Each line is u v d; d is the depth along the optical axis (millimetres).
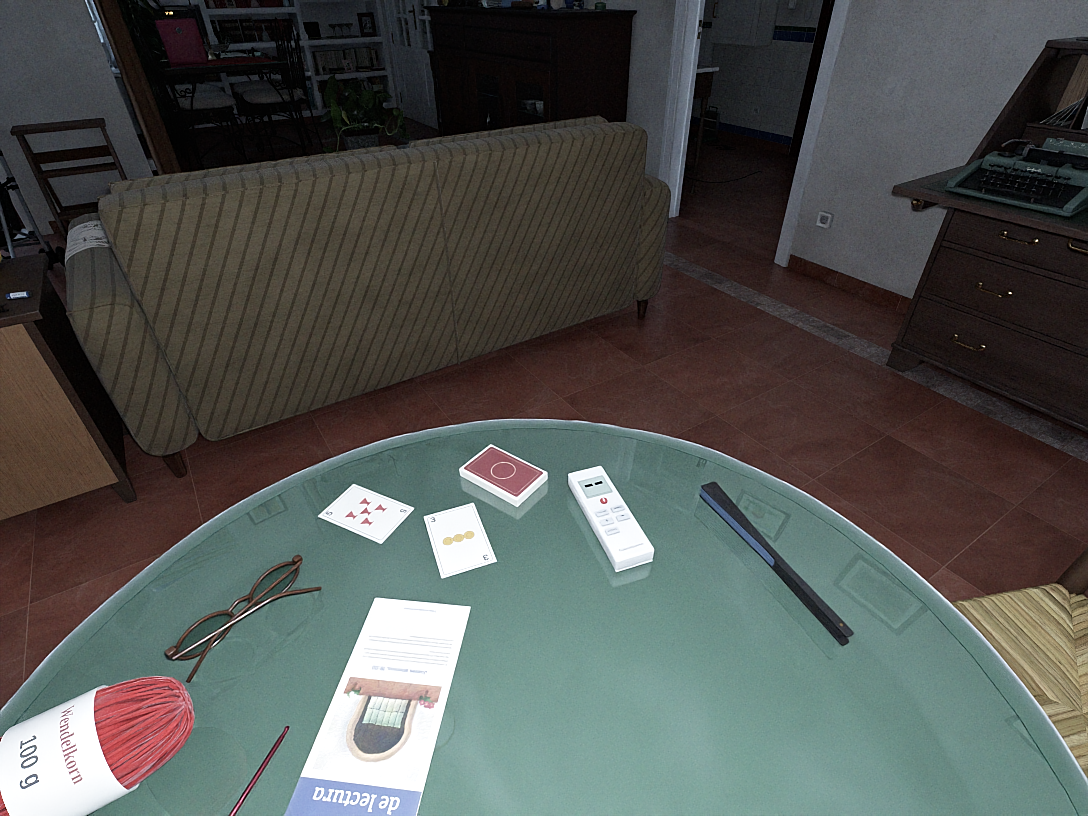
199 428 1723
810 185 2859
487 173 1815
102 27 4156
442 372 2290
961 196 1596
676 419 2035
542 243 2054
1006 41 2062
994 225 1855
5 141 3293
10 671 1297
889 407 2087
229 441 1949
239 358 1671
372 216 1680
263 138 5836
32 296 1429
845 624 549
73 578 1500
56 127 3118
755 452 1890
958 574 1497
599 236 2187
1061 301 1776
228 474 1817
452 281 1927
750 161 4984
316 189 1568
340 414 2069
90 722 417
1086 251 1409
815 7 4571
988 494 1730
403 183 1685
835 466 1833
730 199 4109
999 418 2031
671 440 800
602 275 2299
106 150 3399
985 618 898
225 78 5836
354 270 1725
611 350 2421
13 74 3182
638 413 2065
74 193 3570
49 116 3342
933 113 2322
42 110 3314
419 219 1762
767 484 729
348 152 1770
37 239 3013
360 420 2040
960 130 2265
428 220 1779
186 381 1630
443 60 4406
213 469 1836
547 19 3238
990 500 1710
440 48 4365
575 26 3249
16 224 2880
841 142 2663
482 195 1839
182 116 4488
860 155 2612
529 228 1994
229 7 5633
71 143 3450
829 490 1747
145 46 4536
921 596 595
